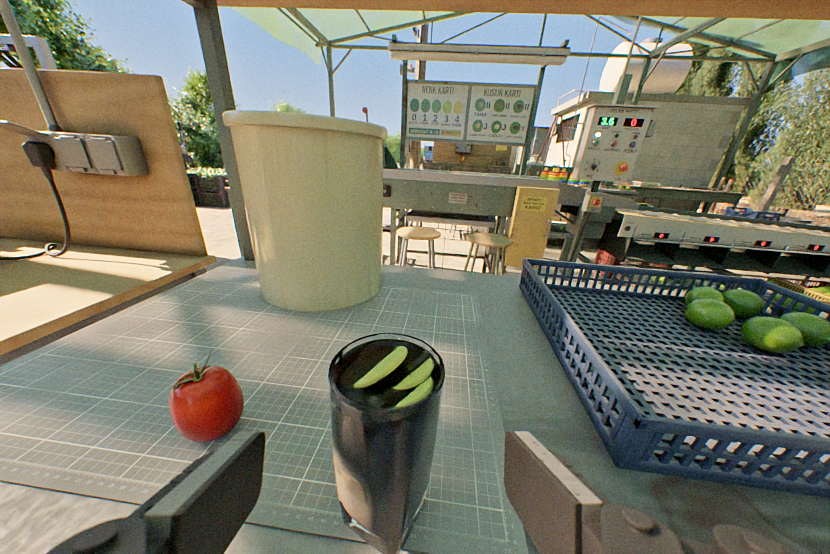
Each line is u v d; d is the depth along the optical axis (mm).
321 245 454
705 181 5550
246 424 288
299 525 213
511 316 531
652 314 561
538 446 85
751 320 465
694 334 499
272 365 369
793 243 1967
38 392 310
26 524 206
